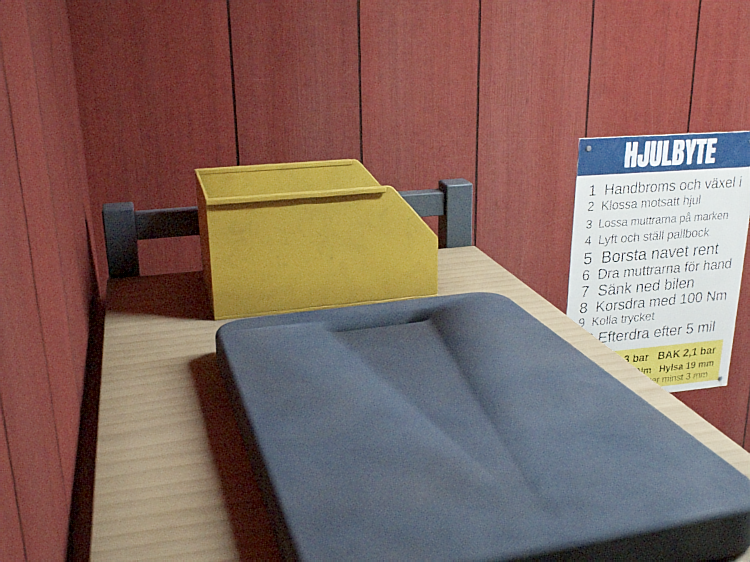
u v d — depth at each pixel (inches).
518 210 51.10
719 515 20.08
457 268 41.56
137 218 40.75
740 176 54.10
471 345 29.26
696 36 50.69
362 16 45.58
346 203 35.49
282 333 30.50
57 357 24.72
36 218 23.10
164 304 37.50
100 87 43.44
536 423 24.09
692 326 56.56
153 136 44.76
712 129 52.70
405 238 36.58
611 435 23.40
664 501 20.43
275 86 45.54
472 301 33.24
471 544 18.99
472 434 23.56
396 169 48.51
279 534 20.52
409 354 28.64
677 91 51.37
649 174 52.48
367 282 36.74
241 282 35.38
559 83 49.39
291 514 20.16
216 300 35.34
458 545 18.96
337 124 46.94
